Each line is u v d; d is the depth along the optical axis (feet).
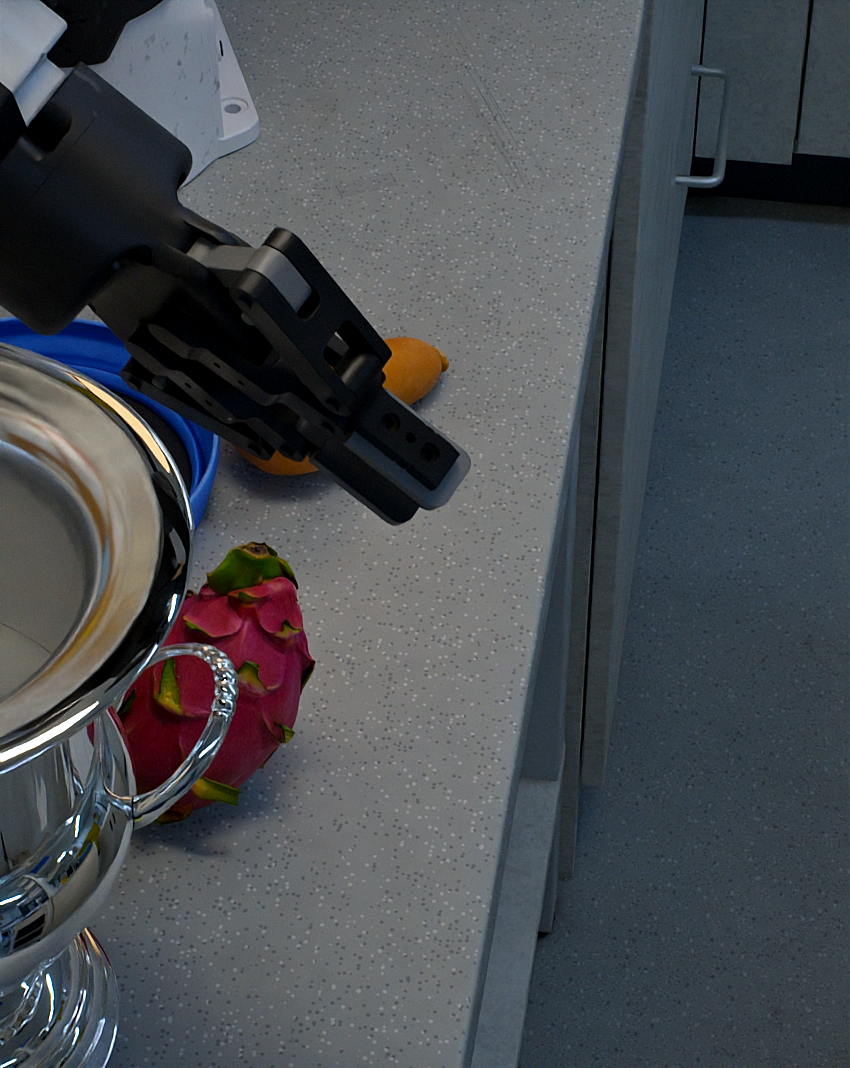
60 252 2.766
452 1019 3.611
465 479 4.347
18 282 2.796
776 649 8.257
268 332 2.755
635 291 6.213
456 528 4.268
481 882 3.773
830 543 8.580
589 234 4.791
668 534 8.608
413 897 3.754
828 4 8.971
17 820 3.070
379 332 4.601
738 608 8.379
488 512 4.294
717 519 8.656
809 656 8.236
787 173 9.728
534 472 4.359
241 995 3.638
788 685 8.153
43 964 3.221
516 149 4.965
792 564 8.514
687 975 7.400
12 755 2.803
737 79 9.217
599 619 6.938
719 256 9.595
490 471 4.360
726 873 7.648
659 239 7.283
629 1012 7.314
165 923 3.722
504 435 4.421
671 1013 7.312
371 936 3.707
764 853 7.699
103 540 3.055
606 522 6.707
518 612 4.139
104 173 2.764
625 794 7.852
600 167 4.928
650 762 7.938
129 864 3.795
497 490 4.329
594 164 4.935
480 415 4.454
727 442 8.911
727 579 8.467
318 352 2.767
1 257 2.781
